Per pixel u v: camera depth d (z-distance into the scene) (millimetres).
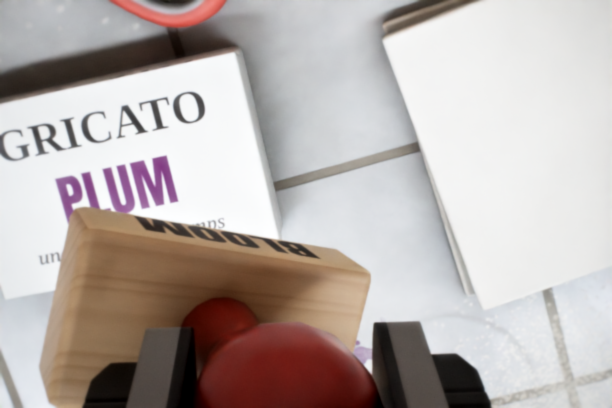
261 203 338
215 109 330
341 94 348
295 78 347
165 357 139
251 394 123
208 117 331
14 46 349
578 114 332
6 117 334
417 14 333
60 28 346
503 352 370
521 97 332
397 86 346
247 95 333
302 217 360
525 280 348
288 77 347
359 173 355
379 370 143
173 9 331
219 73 327
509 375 372
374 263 363
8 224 344
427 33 328
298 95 349
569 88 330
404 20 334
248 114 331
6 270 348
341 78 347
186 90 329
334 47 344
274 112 351
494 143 336
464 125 335
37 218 343
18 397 383
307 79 347
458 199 341
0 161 338
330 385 125
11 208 342
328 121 351
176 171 336
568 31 325
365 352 371
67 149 336
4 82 352
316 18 342
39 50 349
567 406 373
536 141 335
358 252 362
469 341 369
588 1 323
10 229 344
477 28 326
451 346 370
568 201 340
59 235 344
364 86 347
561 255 345
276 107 350
